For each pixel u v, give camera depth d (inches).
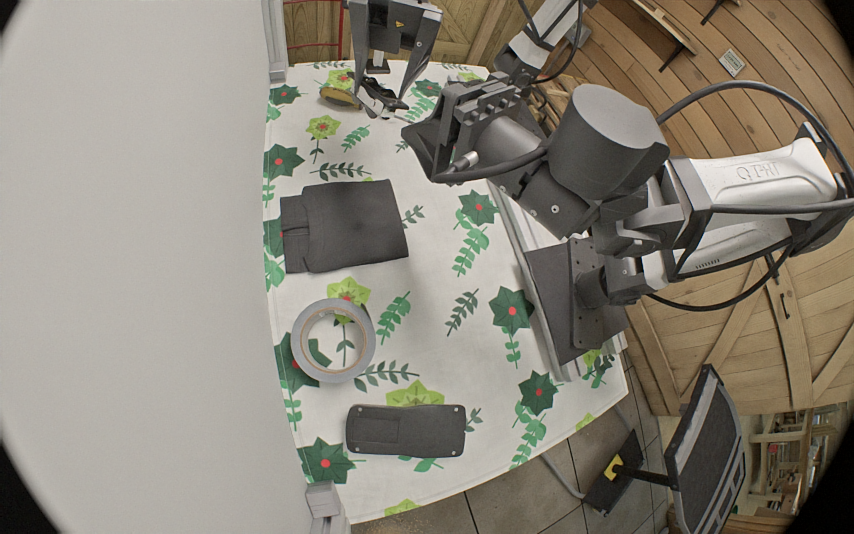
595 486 36.43
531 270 17.11
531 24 11.73
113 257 3.33
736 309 28.26
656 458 43.91
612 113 5.13
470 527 33.47
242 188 12.60
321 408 12.90
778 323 20.79
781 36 13.66
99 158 2.96
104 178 3.14
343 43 60.79
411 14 9.90
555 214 7.69
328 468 11.56
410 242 18.02
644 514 36.65
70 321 2.02
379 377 14.31
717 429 20.67
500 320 17.23
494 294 17.87
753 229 6.79
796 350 17.19
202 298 6.92
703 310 9.35
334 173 18.82
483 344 16.35
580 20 12.70
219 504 3.88
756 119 23.92
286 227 16.16
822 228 3.52
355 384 13.87
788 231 5.26
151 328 4.15
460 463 13.06
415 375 14.78
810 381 13.61
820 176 3.11
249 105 14.32
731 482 16.74
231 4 9.19
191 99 6.80
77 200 2.44
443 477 12.54
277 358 13.40
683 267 9.78
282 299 14.76
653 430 47.12
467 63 77.57
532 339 17.15
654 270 10.93
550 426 14.90
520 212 19.08
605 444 44.09
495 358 16.14
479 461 13.28
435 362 15.32
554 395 15.84
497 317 17.26
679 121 39.05
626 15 41.03
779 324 20.60
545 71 67.51
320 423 12.54
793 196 4.01
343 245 16.46
